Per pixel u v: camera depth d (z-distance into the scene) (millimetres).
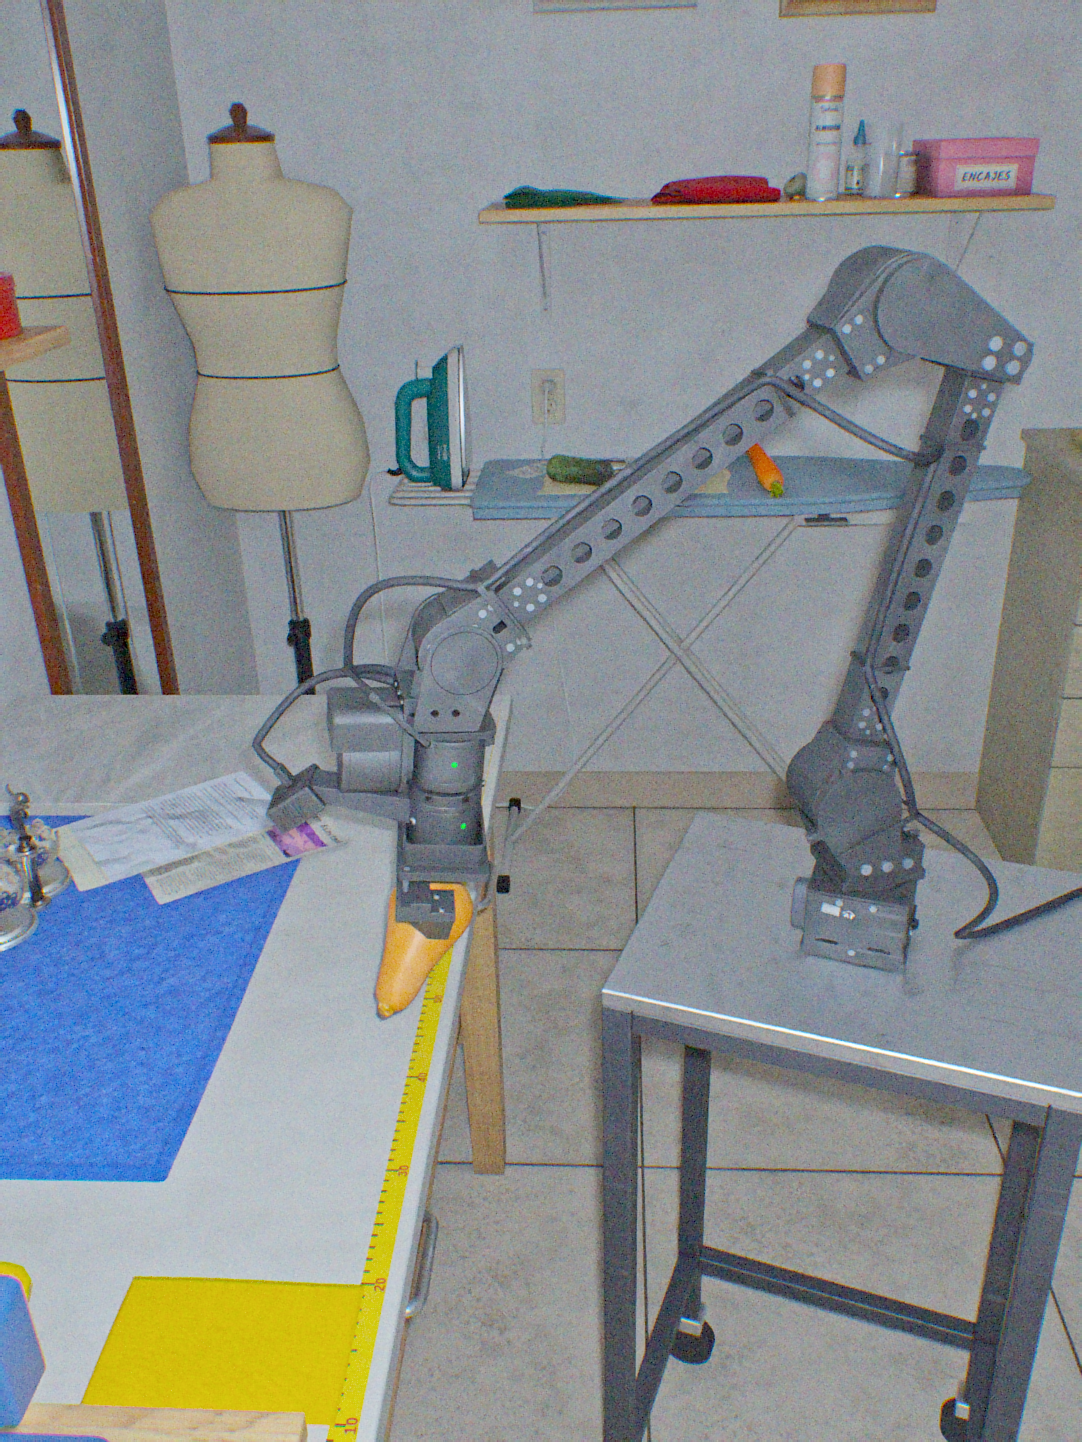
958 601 2739
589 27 2295
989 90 2304
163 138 2308
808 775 1026
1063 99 2303
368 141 2400
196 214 2120
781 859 1227
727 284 2478
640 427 2611
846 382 2548
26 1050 1048
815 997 1034
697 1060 1427
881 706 958
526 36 2307
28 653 1779
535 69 2330
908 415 2570
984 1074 948
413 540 2748
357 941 1182
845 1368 1642
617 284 2489
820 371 871
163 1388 767
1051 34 2259
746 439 880
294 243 2109
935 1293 1743
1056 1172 961
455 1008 1098
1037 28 2256
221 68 2359
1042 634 2480
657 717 2904
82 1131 961
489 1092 1884
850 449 2607
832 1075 1002
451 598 891
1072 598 2317
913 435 2587
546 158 2396
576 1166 1972
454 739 919
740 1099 2096
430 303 2525
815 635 2793
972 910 1140
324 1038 1058
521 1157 1992
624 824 2922
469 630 864
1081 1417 1572
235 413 2234
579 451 2641
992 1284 1407
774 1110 2071
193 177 2446
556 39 2306
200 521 2512
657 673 2624
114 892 1262
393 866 1300
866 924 1052
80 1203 902
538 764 2977
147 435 2230
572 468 2380
